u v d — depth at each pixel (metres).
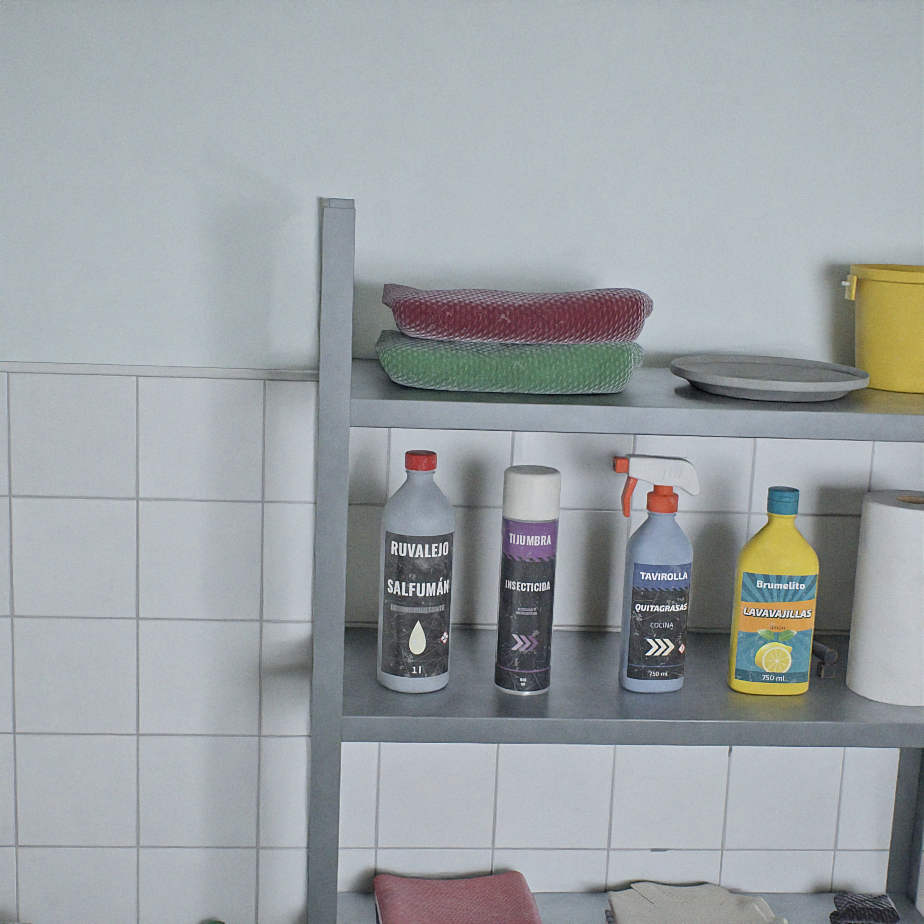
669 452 1.906
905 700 1.710
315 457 1.873
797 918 1.964
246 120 1.797
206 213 1.815
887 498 1.726
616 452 1.901
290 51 1.785
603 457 1.901
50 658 1.899
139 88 1.781
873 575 1.708
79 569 1.879
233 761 1.944
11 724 1.912
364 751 1.954
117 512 1.868
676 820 2.006
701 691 1.732
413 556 1.650
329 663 1.593
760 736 1.650
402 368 1.588
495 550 1.914
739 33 1.820
